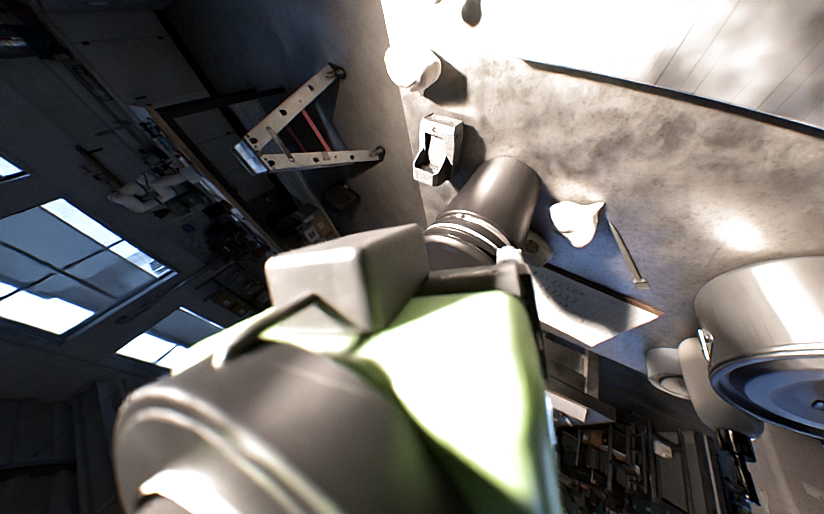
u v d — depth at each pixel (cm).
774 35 11.5
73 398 228.0
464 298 5.3
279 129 113.1
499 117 25.6
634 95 18.2
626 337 38.9
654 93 17.5
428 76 22.4
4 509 142.5
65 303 219.5
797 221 17.1
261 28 152.4
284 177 246.2
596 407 62.6
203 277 332.4
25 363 197.6
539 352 6.6
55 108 187.4
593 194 25.6
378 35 112.7
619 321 36.4
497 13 19.5
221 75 229.6
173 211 263.5
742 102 13.9
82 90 196.9
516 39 20.1
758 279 19.1
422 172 28.0
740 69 13.1
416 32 24.1
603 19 15.2
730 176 18.0
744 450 20.1
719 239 21.4
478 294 5.4
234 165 295.6
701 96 15.0
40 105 179.8
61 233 209.6
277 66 170.7
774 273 18.4
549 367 74.8
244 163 127.7
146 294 276.9
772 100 13.1
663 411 210.5
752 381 17.5
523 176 25.2
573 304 39.8
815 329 14.0
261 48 166.6
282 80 179.1
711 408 23.5
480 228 17.8
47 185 193.2
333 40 128.6
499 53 21.5
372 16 107.8
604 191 24.7
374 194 221.1
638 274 28.7
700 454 188.1
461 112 27.6
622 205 24.7
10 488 150.6
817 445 108.1
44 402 211.5
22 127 174.5
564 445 414.2
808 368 14.1
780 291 17.2
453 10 21.0
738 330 18.5
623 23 14.8
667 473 214.7
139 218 257.9
